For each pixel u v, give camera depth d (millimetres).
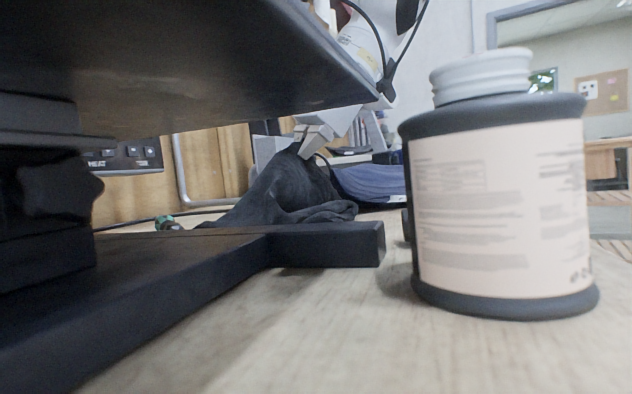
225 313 202
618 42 5617
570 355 133
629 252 2366
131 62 160
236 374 140
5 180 188
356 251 259
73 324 139
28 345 126
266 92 239
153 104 245
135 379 146
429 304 185
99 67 164
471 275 166
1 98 189
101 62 158
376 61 488
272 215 393
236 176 1200
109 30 127
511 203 157
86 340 143
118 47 143
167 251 250
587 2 4738
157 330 175
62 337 136
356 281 232
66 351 137
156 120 306
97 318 148
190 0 111
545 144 155
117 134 366
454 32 3391
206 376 141
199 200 1014
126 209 789
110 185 758
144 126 331
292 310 195
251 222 422
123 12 115
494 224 159
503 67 171
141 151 616
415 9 440
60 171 188
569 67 5822
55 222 207
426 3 439
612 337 144
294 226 300
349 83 238
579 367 126
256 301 215
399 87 3601
